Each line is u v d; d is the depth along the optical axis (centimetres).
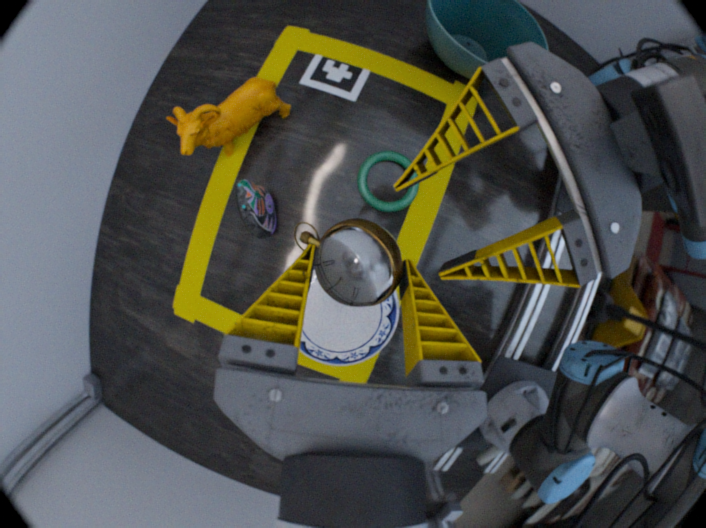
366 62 37.6
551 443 24.1
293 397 11.4
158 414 43.5
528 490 123.9
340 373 43.3
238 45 36.1
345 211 40.4
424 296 18.5
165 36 31.3
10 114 8.7
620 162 9.2
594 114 9.1
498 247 15.2
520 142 40.0
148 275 40.2
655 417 12.3
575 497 90.9
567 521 130.0
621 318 97.6
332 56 37.3
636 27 17.5
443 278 16.9
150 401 43.0
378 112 38.8
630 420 15.0
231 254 40.5
